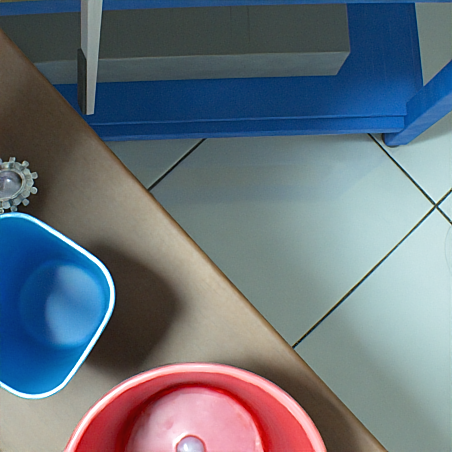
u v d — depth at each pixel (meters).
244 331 0.410
